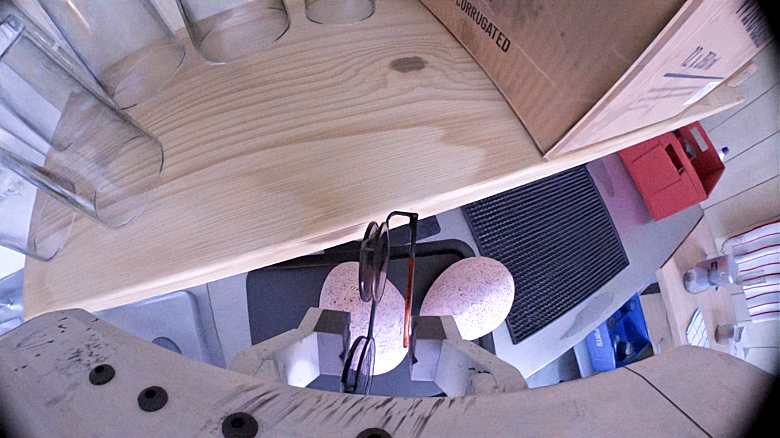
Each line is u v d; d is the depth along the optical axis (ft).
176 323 1.502
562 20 0.291
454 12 0.540
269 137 0.463
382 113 0.488
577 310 1.642
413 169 0.447
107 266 0.358
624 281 1.718
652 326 1.920
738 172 1.422
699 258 1.793
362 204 0.422
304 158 0.448
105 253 0.366
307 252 0.460
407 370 0.597
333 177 0.437
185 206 0.410
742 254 1.353
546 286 1.696
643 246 1.840
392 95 0.506
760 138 1.040
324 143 0.460
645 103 0.340
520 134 0.487
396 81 0.521
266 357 0.187
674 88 0.304
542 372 3.958
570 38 0.295
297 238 0.400
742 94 1.125
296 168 0.441
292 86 0.510
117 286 0.347
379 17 0.618
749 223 1.334
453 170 0.449
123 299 0.372
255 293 0.598
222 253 0.384
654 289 1.985
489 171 0.452
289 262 0.707
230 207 0.412
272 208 0.414
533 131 0.469
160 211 0.404
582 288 1.687
